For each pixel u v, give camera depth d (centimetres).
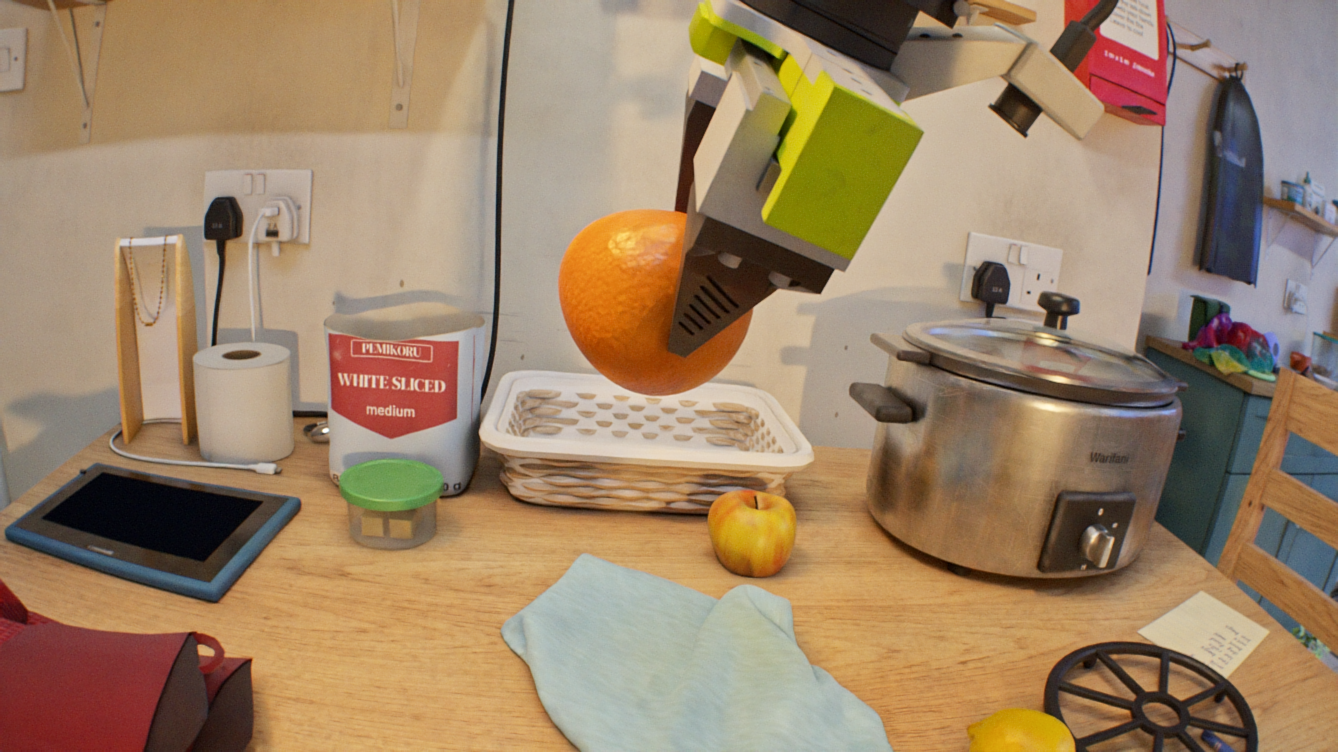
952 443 59.1
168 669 27.8
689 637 49.1
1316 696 39.6
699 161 19.7
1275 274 158.3
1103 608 56.7
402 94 77.1
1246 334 134.7
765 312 88.9
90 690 23.7
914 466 62.3
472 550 58.2
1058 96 20.6
